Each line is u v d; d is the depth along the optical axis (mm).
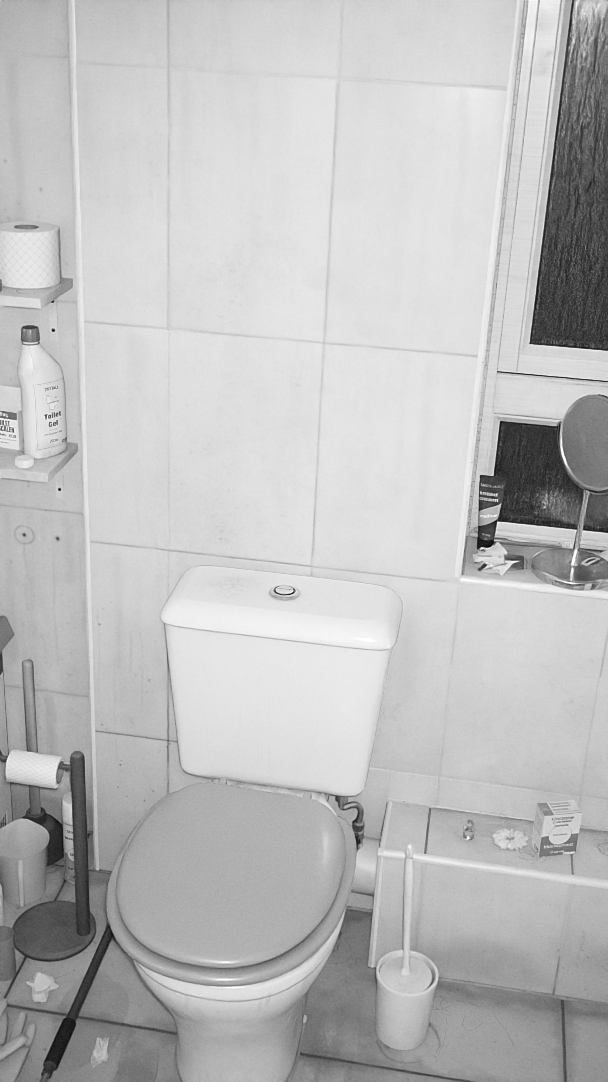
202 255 2078
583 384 2251
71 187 2190
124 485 2276
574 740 2334
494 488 2300
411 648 2313
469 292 2029
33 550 2503
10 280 2160
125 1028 2264
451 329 2058
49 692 2638
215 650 2153
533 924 2323
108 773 2548
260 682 2166
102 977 2376
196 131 1997
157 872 1965
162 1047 2228
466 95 1908
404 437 2148
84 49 1975
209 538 2290
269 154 1993
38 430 2273
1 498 2467
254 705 2190
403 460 2166
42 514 2466
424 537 2218
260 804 2138
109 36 1961
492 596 2243
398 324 2070
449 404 2111
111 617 2395
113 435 2239
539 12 2032
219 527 2278
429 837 2359
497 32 1865
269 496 2236
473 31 1870
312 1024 2293
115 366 2184
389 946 2401
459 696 2338
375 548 2243
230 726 2219
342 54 1913
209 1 1915
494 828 2393
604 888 2263
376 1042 2261
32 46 2103
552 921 2313
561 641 2256
